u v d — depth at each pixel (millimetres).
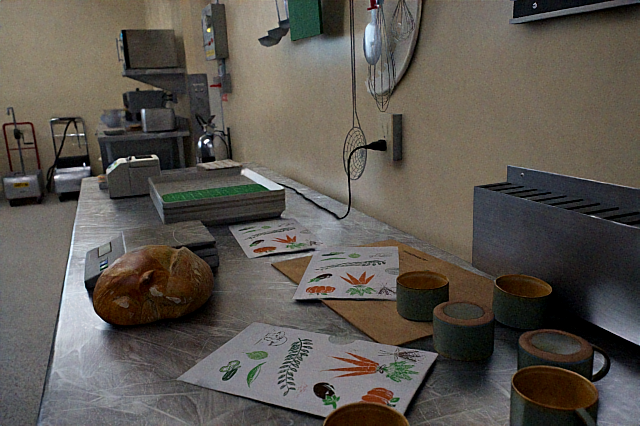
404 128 1295
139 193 1876
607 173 786
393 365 687
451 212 1159
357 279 983
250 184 1679
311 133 1884
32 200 6531
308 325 828
